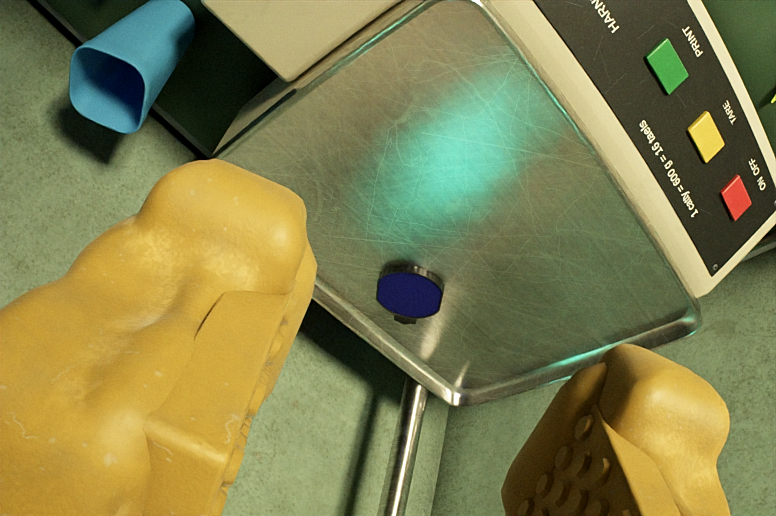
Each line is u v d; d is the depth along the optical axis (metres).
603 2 0.310
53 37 0.465
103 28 0.453
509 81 0.324
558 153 0.351
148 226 0.053
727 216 0.396
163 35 0.389
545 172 0.363
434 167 0.377
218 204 0.054
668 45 0.325
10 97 0.416
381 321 0.497
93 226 0.447
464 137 0.357
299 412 0.540
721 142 0.363
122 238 0.053
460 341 0.498
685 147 0.362
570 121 0.318
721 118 0.358
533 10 0.307
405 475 0.474
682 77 0.336
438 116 0.350
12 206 0.394
